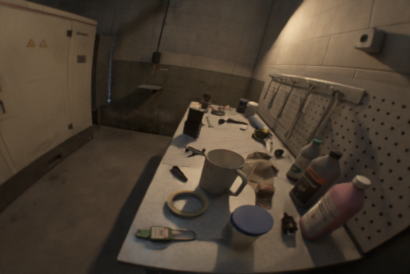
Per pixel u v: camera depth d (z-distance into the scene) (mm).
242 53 1936
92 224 959
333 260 273
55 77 1183
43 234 744
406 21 263
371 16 387
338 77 576
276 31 1419
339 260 270
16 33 659
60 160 1485
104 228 957
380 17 350
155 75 2110
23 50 773
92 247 788
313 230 330
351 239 331
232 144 847
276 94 1100
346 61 553
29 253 581
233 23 1757
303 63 904
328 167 405
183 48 1934
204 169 475
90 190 1264
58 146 1431
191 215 381
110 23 1764
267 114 1290
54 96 1243
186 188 499
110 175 1508
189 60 2006
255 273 256
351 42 515
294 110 902
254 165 626
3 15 513
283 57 1207
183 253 290
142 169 1701
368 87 425
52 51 1036
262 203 475
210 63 2016
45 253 627
